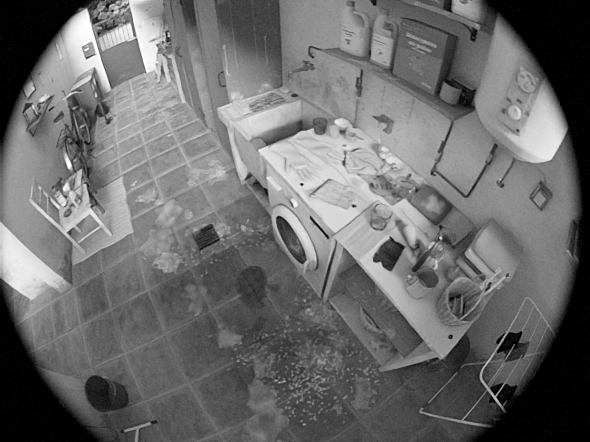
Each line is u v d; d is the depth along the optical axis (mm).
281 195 1507
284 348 1621
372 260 1016
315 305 1805
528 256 819
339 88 1525
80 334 1569
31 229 1438
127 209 2394
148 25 4043
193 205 2393
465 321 712
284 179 1313
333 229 1112
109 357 1492
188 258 2054
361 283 1414
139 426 1160
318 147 1416
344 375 1483
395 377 1434
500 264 767
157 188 2557
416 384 1378
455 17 500
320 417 1308
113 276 1936
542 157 452
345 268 1444
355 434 1207
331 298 1790
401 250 1031
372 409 1312
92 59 3858
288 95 1944
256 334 1684
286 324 1727
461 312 792
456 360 1304
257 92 1994
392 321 1265
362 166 1292
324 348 1610
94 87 3792
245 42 1601
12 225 1149
